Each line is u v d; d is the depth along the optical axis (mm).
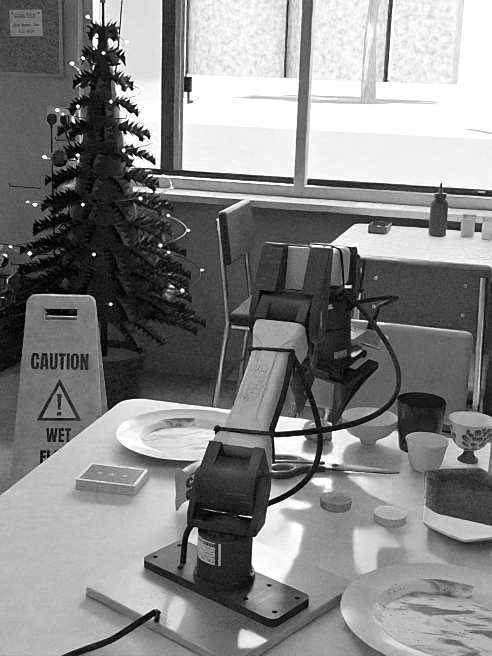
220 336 4350
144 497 1414
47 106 4283
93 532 1305
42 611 1117
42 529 1309
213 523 1128
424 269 2733
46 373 3126
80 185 3669
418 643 1072
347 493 1451
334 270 1446
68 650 1046
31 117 4351
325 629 1101
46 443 3124
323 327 1316
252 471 1125
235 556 1123
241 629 1074
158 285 3653
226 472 1129
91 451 1572
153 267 3825
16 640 1061
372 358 2055
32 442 3121
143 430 1633
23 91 4333
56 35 4221
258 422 1175
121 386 3807
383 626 1100
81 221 3672
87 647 1040
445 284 2732
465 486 1460
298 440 1647
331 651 1061
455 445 1650
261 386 1209
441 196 3651
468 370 2007
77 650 1034
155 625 1082
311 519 1364
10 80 4338
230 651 1033
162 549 1220
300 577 1186
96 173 3597
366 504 1417
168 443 1601
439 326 2783
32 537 1287
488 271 2689
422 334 2021
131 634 1079
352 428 1611
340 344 1578
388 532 1334
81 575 1197
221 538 1126
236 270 4260
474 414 1603
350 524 1353
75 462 1527
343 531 1332
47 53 4250
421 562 1257
